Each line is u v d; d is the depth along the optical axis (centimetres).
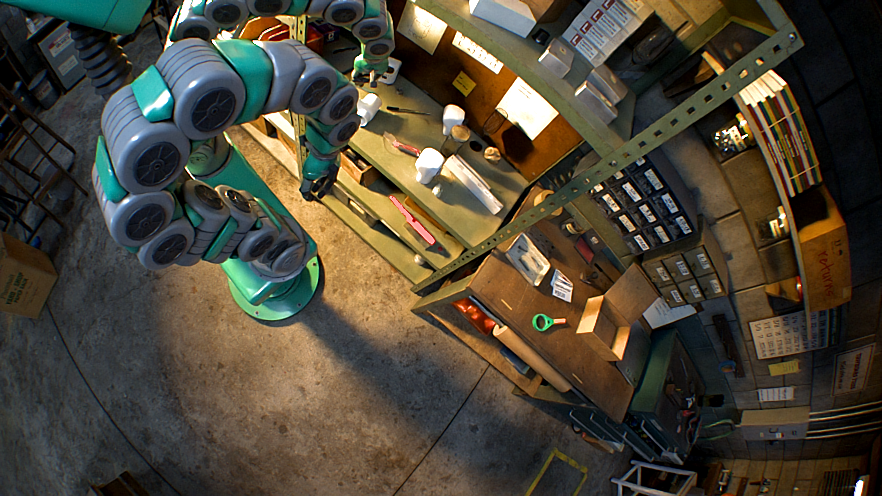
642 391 99.8
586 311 100.5
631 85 61.3
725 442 128.8
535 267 99.3
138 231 21.1
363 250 170.6
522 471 159.0
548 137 94.4
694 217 64.8
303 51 27.8
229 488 104.0
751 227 56.5
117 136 14.4
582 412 135.8
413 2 43.7
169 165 19.8
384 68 65.4
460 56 90.0
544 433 172.3
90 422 78.2
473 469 150.7
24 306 61.3
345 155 128.2
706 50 38.1
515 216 103.5
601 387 95.6
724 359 95.2
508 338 106.8
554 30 55.7
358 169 117.7
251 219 42.6
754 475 94.5
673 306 86.8
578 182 53.8
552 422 176.7
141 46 149.2
